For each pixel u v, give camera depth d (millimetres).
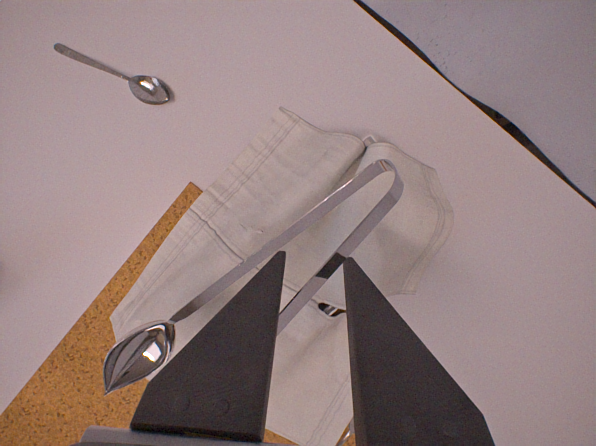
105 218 335
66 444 337
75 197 334
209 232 321
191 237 325
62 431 336
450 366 345
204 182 336
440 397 101
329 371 337
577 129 287
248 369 105
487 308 344
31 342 337
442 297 343
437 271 342
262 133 333
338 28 334
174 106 333
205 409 93
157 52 332
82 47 330
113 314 331
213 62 333
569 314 345
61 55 330
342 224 297
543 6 215
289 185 303
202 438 92
